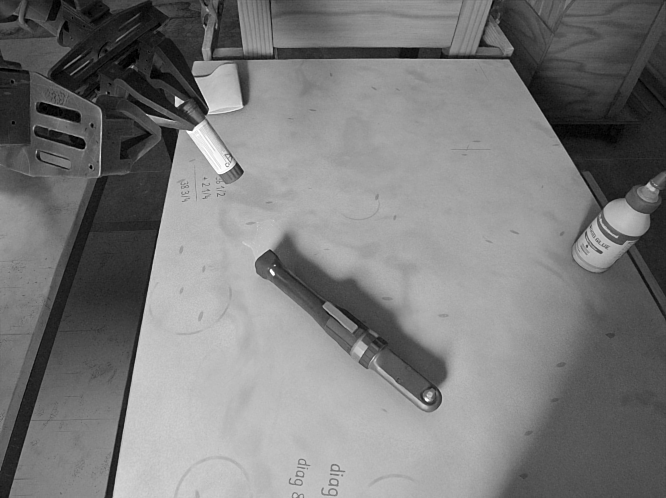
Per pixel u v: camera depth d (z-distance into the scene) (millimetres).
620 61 1464
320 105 735
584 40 1389
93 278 967
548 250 568
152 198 1543
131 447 402
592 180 823
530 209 611
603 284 538
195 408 427
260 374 452
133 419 418
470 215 599
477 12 846
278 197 603
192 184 611
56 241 494
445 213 599
